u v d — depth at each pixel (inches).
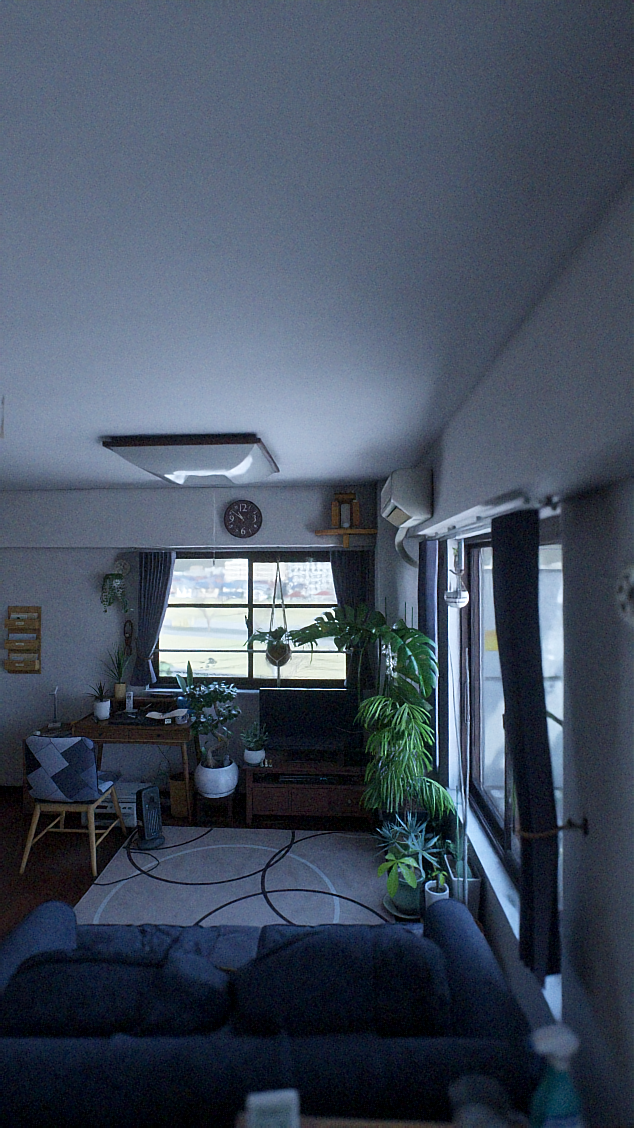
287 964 53.64
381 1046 47.40
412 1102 43.95
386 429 94.72
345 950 54.27
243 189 34.26
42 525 163.64
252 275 44.61
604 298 36.12
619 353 34.30
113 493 162.50
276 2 22.47
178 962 56.02
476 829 112.94
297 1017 50.72
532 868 61.46
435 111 28.19
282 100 27.52
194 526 160.77
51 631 171.25
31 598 171.89
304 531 158.75
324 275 44.66
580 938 59.34
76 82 26.23
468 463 75.86
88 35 23.79
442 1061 45.89
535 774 60.68
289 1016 50.83
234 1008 54.70
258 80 26.32
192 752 167.65
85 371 66.07
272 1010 50.49
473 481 73.07
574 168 32.22
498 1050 47.05
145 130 29.37
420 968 53.61
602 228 36.14
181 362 63.52
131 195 34.68
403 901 109.15
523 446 52.90
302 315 51.82
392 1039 48.58
